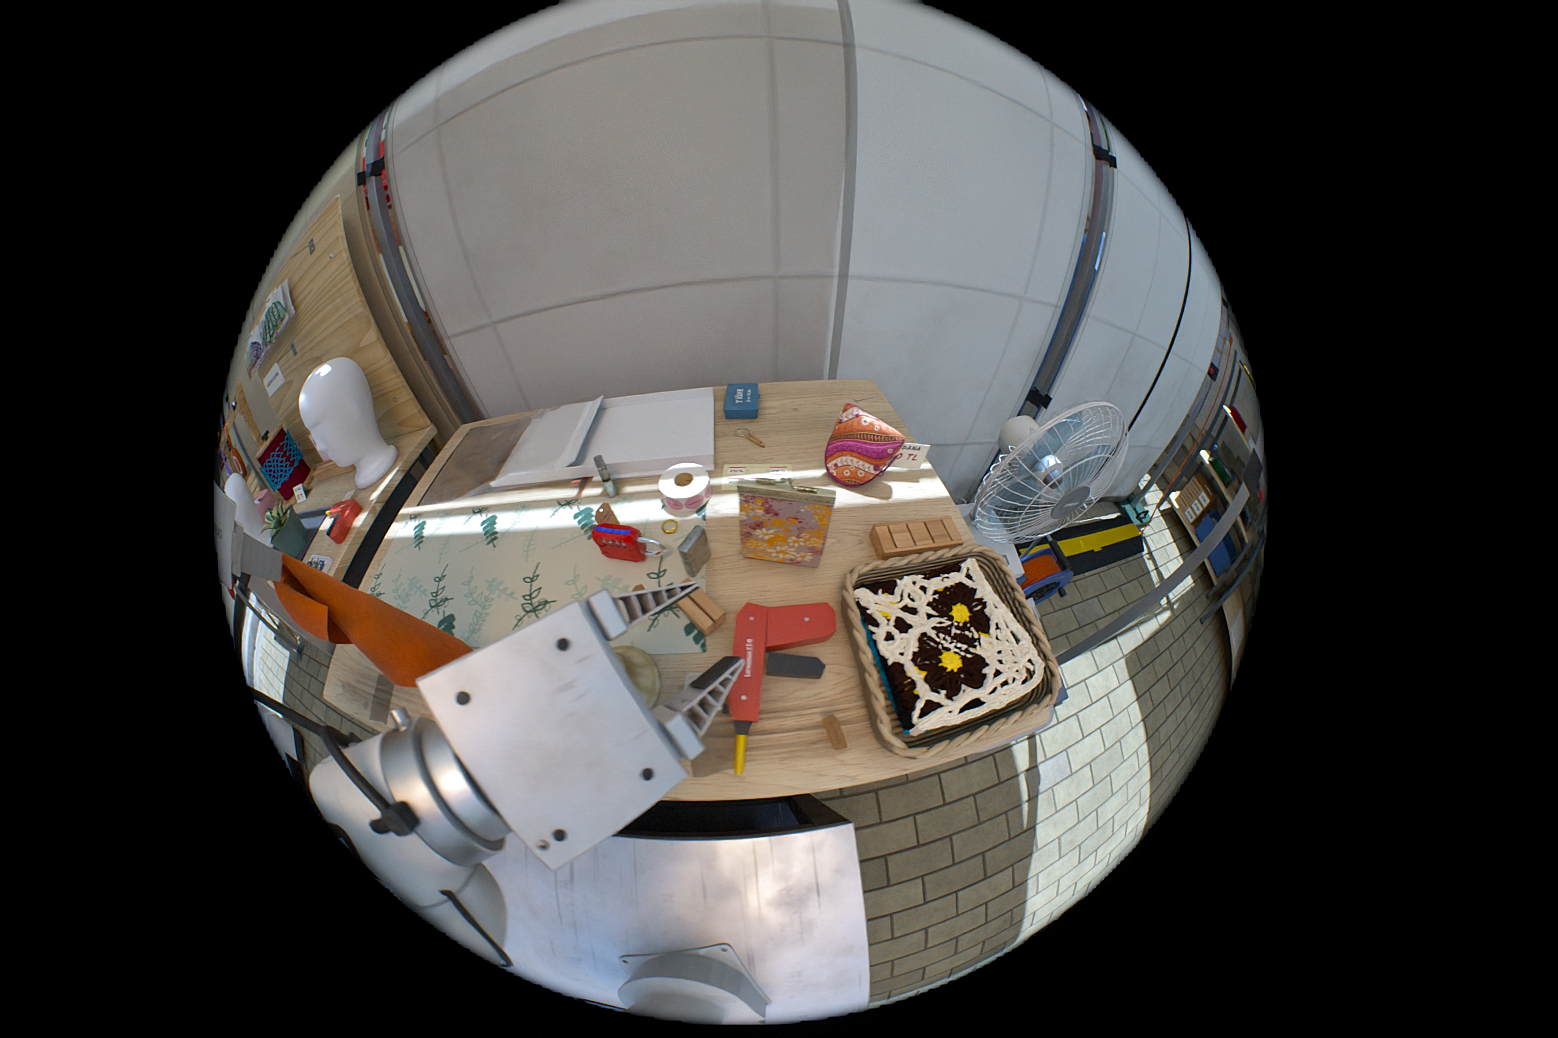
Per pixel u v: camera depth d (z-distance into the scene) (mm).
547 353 660
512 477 499
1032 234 473
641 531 437
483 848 74
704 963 137
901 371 753
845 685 296
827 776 241
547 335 630
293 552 365
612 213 472
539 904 177
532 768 106
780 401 636
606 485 463
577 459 541
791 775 244
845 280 593
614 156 396
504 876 194
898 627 296
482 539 439
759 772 248
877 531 390
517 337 621
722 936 175
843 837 248
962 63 212
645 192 452
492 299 548
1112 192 305
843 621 342
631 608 183
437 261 455
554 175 400
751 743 266
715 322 651
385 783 62
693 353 698
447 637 267
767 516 332
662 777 132
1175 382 652
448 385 658
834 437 453
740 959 151
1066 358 694
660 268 559
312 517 455
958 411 848
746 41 249
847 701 285
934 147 381
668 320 638
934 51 208
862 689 292
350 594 165
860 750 253
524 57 189
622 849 244
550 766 110
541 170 387
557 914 172
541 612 360
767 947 162
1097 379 722
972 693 235
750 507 329
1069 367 711
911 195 459
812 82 313
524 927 143
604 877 218
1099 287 518
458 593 375
